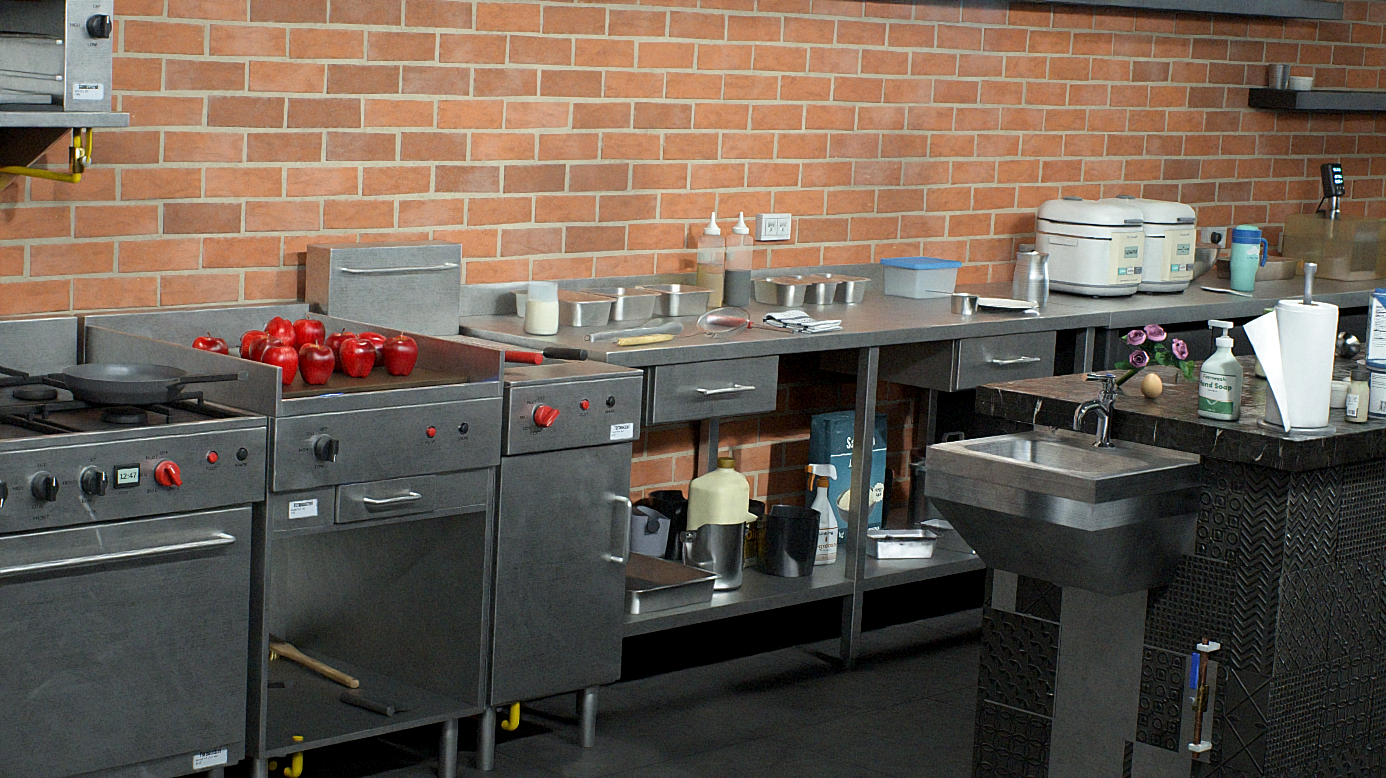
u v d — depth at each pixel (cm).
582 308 635.1
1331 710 515.4
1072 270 769.0
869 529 727.9
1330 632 510.8
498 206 649.1
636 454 697.5
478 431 549.3
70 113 512.2
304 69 600.0
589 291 656.7
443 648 570.2
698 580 635.4
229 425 502.4
